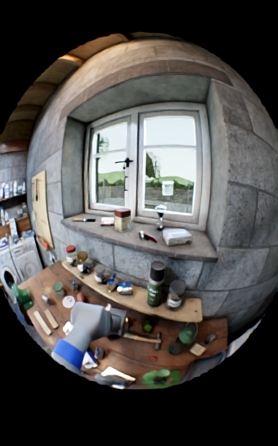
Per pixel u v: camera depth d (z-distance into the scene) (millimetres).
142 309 379
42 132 729
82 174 821
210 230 473
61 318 344
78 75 431
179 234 449
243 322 259
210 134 445
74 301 503
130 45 226
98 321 132
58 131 578
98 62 346
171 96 441
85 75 408
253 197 251
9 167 706
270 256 202
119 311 342
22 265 802
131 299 429
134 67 300
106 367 156
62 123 550
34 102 502
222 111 237
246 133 210
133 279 517
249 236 276
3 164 491
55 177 649
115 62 319
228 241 321
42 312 294
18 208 1090
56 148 605
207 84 249
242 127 213
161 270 348
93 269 597
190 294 415
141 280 500
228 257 326
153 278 357
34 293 381
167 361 206
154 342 322
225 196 322
